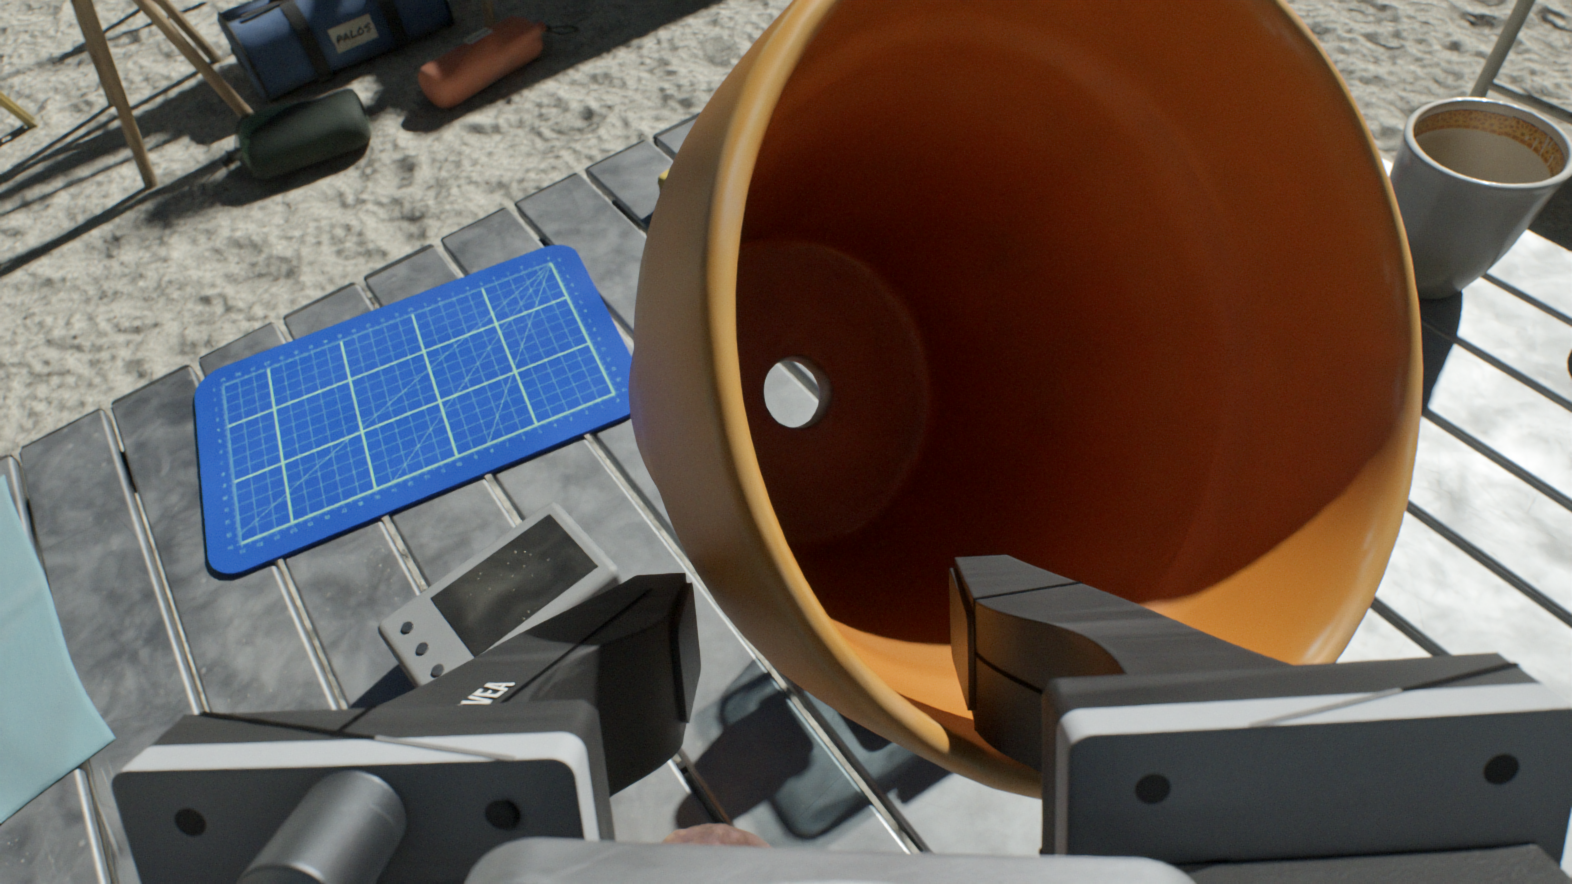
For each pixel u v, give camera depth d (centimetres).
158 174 225.3
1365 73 198.1
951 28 17.5
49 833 46.3
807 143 19.9
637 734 13.7
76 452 62.4
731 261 12.2
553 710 9.1
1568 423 51.1
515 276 67.7
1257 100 17.9
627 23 243.8
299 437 60.5
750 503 12.2
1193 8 16.9
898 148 21.6
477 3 260.1
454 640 46.2
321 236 202.5
